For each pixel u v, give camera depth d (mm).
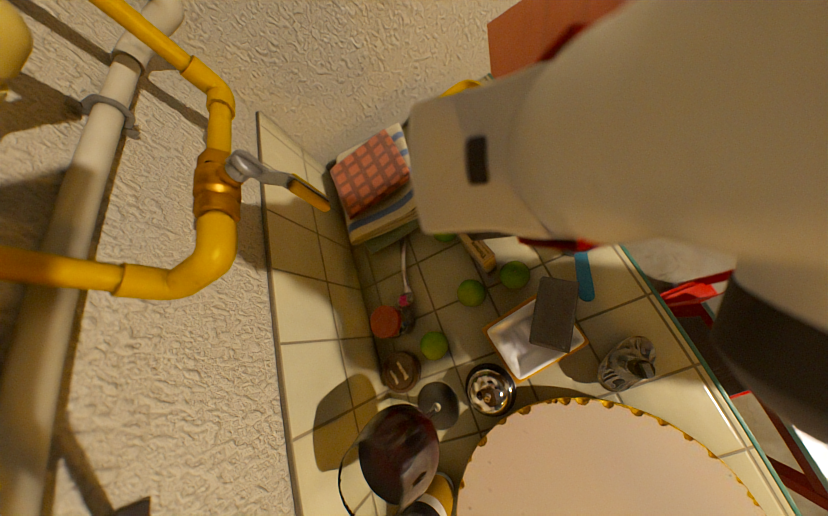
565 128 71
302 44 384
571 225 89
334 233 513
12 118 155
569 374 343
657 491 252
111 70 215
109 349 159
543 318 311
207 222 166
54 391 118
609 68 54
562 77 72
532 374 330
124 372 161
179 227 239
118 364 160
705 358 668
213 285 247
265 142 423
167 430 168
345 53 417
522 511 294
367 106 518
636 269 343
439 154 104
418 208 116
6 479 93
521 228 107
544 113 77
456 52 477
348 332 408
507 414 360
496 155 100
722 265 932
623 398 313
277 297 304
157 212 225
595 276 362
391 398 432
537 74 92
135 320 179
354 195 467
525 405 354
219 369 219
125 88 217
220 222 171
